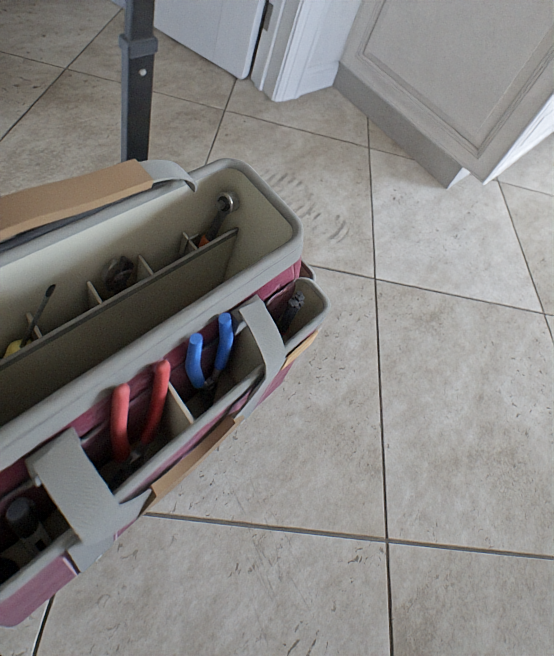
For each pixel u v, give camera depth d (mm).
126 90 449
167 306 690
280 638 575
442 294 1057
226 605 583
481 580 680
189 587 585
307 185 1190
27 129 1052
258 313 504
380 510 709
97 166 1034
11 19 1330
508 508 764
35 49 1264
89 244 525
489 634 635
